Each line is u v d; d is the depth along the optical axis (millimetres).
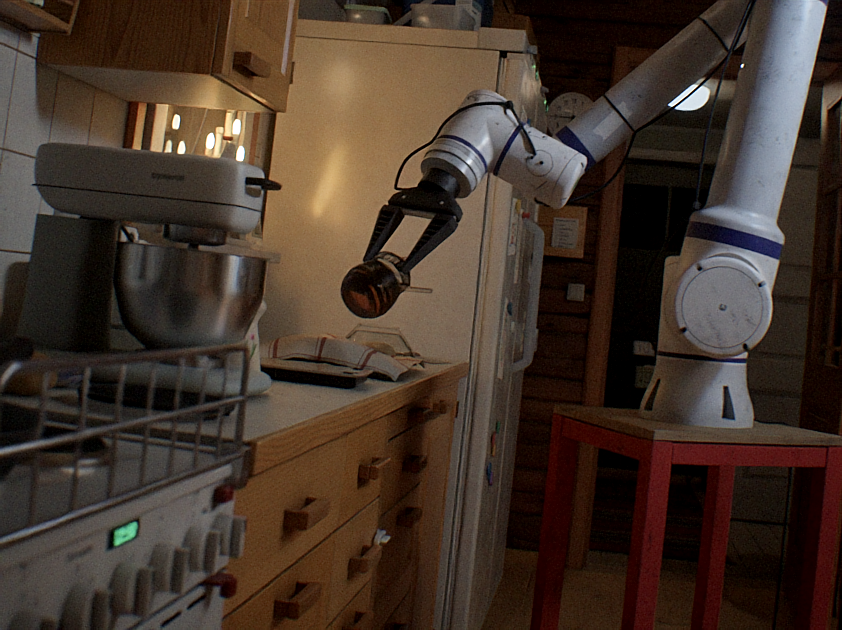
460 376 2891
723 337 1852
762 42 1952
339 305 3147
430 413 2346
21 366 700
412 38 3230
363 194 3184
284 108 2244
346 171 3200
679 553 5263
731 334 1851
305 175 3216
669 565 5011
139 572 896
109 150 1634
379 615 2135
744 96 1949
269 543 1350
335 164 3208
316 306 3156
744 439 1926
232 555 1130
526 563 4829
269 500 1338
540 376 4969
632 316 8167
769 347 6402
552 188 1976
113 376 1528
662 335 2103
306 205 3203
